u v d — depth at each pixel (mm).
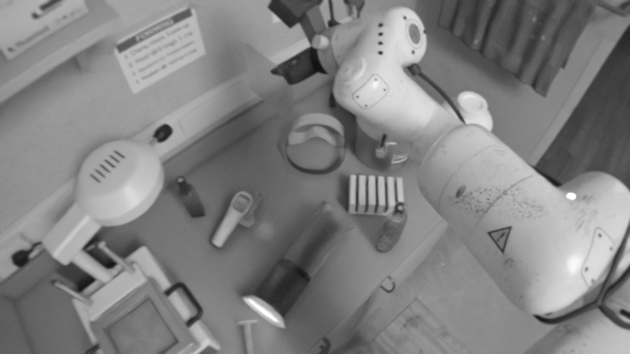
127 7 587
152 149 621
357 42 401
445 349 750
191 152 941
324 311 763
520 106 1174
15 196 634
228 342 726
